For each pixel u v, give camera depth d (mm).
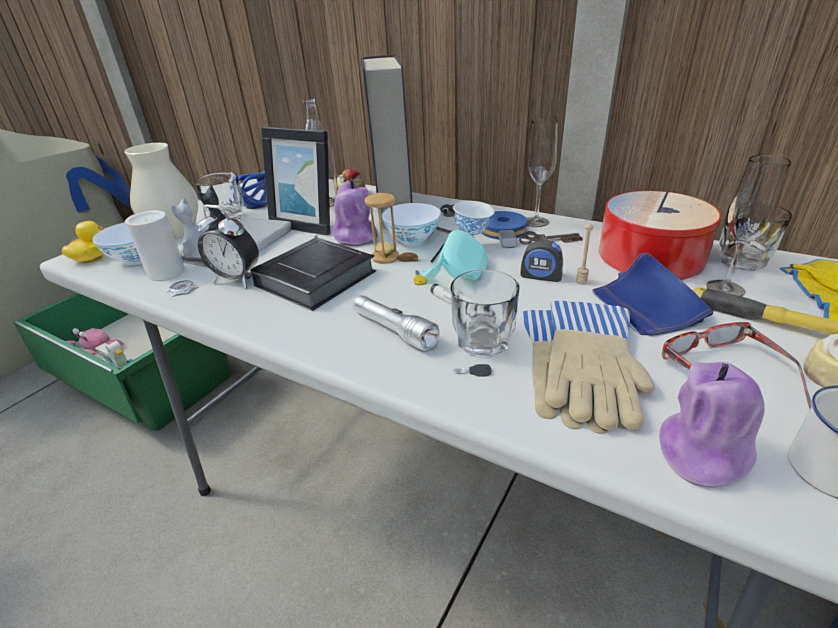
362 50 1263
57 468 1510
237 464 1492
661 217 843
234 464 1493
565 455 546
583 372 623
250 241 866
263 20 1369
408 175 1041
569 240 993
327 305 834
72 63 1915
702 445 498
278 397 1735
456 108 1213
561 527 1272
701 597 1114
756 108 914
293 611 1127
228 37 1460
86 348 1743
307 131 1005
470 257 864
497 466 1443
